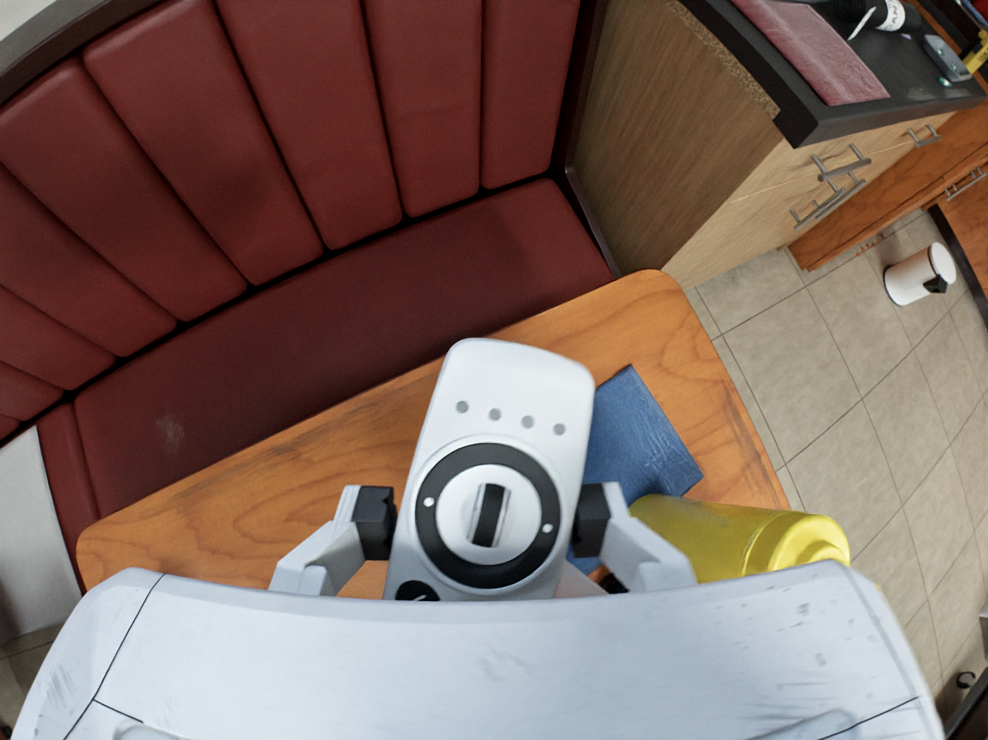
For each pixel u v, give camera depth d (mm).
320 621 81
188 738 54
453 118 618
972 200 1313
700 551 271
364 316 745
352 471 404
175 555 364
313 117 502
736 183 530
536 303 778
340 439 409
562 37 552
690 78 504
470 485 122
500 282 781
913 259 1289
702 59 467
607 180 813
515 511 121
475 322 760
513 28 508
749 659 72
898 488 1250
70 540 590
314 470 400
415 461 125
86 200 399
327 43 417
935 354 1408
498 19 488
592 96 719
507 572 118
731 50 418
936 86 464
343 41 425
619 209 823
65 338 549
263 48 382
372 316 746
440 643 79
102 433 646
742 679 69
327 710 65
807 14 429
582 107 683
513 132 703
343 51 437
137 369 681
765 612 81
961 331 1466
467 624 83
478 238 798
